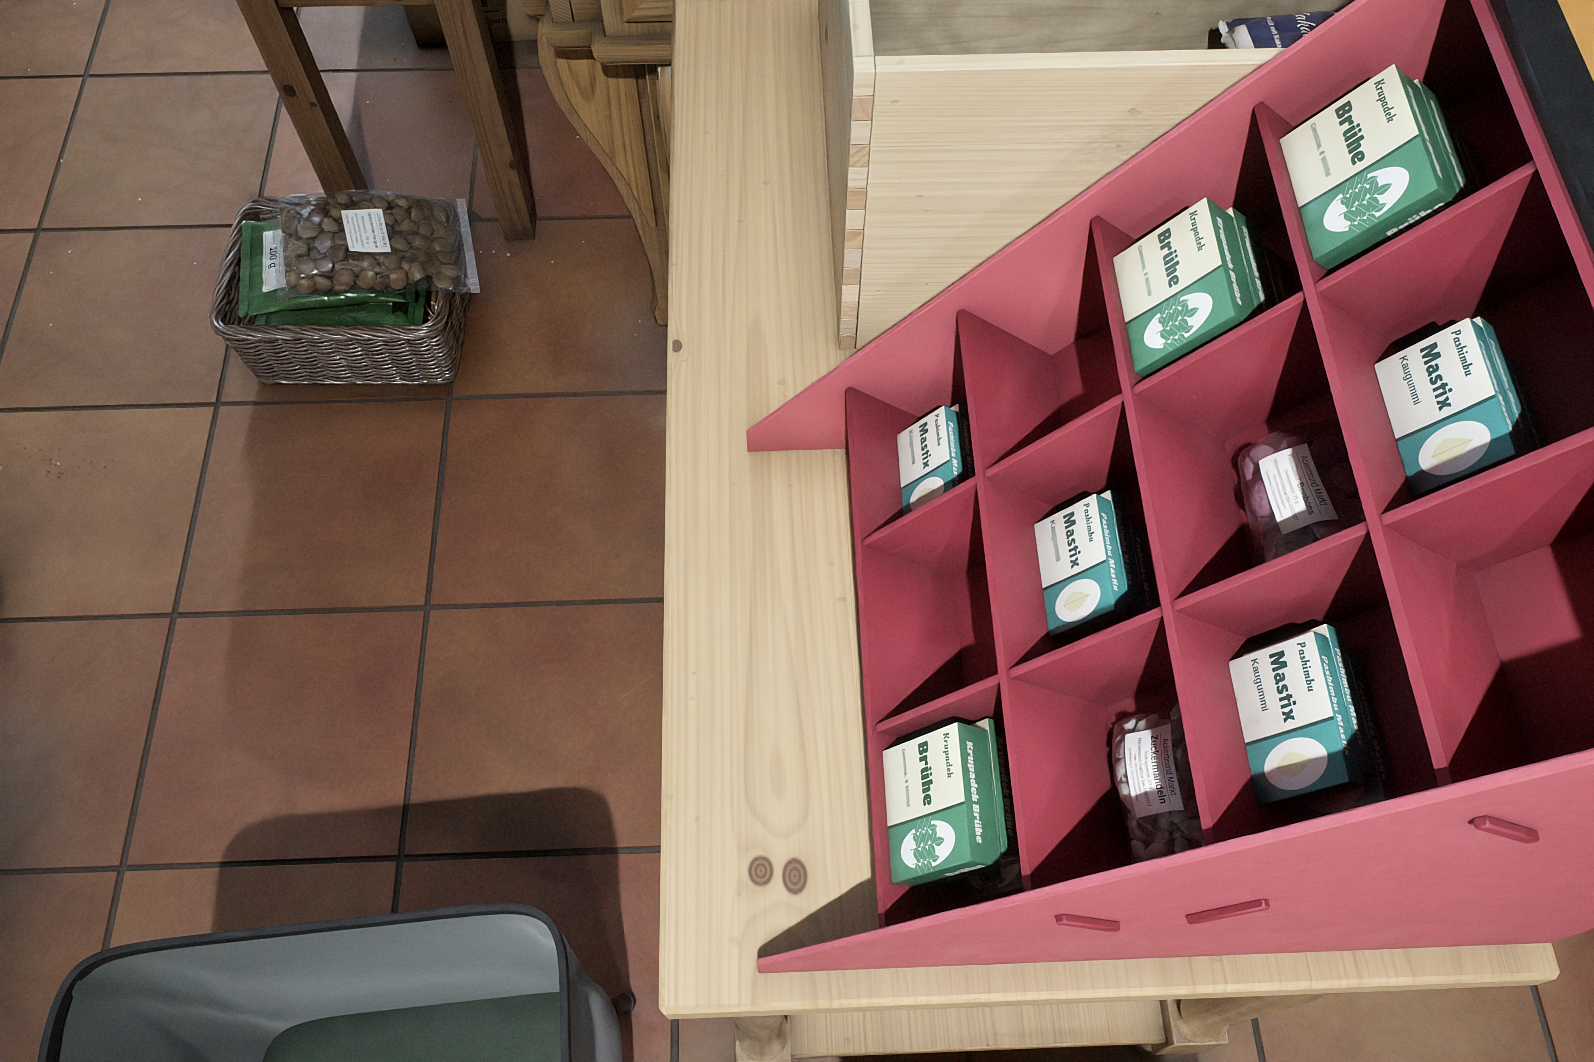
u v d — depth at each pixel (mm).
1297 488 625
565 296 1946
